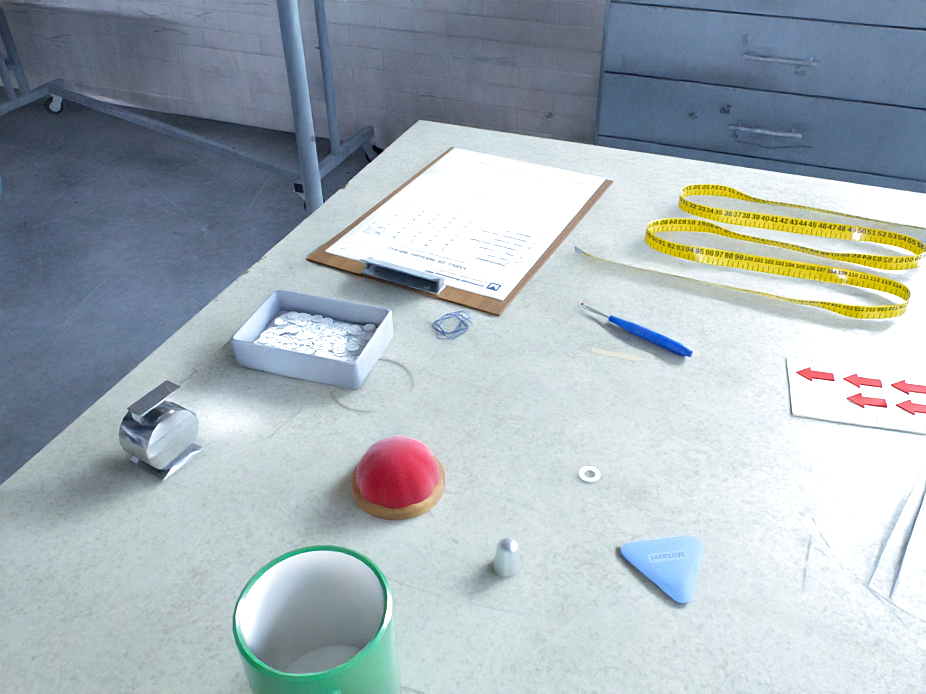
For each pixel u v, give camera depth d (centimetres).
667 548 54.9
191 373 71.3
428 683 47.9
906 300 77.7
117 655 49.6
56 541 56.7
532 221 91.5
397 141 110.7
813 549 55.3
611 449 63.2
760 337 74.4
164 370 71.7
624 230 90.5
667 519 57.6
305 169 143.8
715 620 51.0
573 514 58.0
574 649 49.6
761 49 190.1
